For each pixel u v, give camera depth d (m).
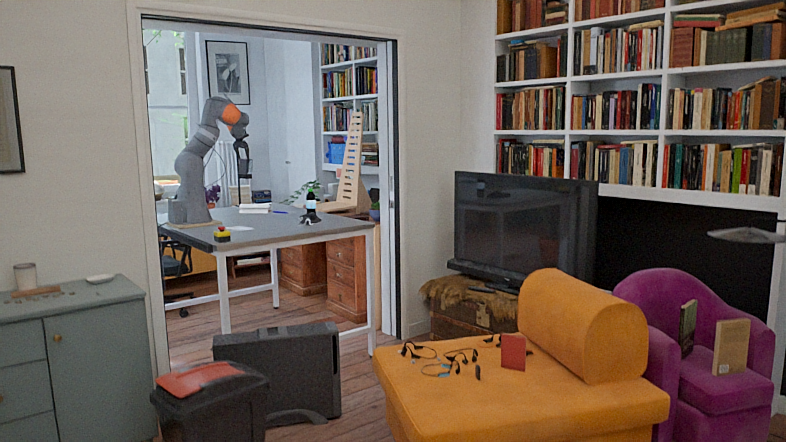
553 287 2.564
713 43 2.735
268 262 5.877
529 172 3.709
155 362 2.935
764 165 2.623
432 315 3.728
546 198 3.247
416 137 3.872
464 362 2.494
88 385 2.342
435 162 4.011
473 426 2.006
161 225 3.479
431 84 3.899
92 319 2.323
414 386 2.302
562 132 3.458
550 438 2.077
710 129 2.812
